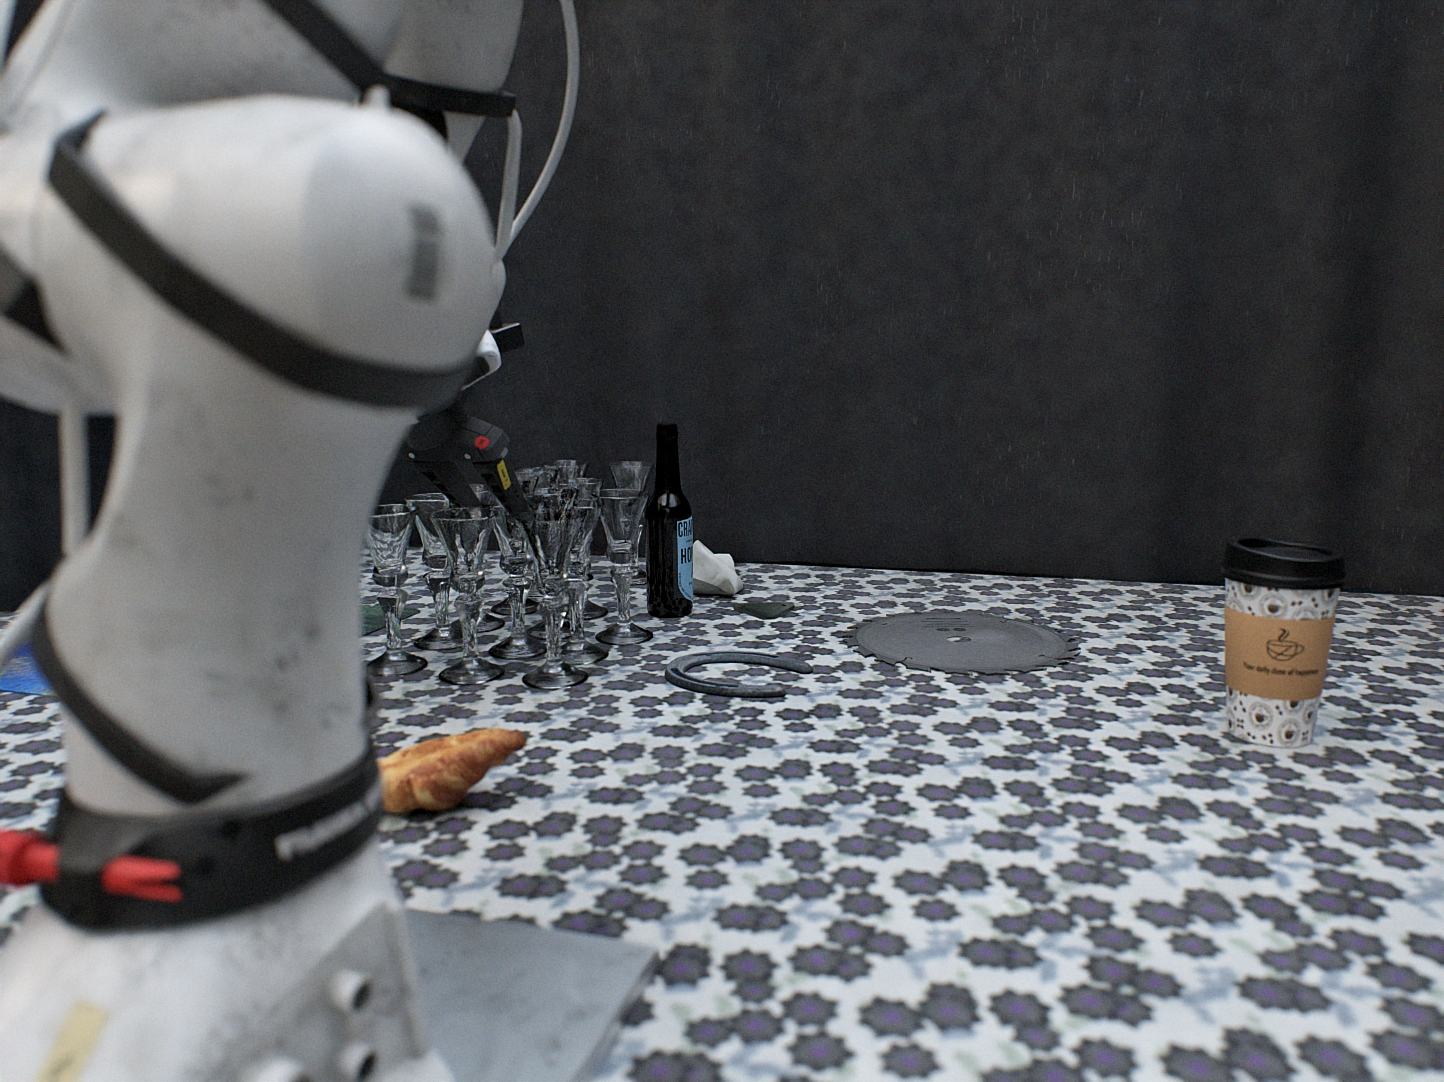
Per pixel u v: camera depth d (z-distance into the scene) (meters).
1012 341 1.442
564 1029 0.485
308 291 0.321
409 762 0.731
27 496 1.357
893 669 1.054
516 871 0.656
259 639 0.383
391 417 0.370
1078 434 1.424
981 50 1.394
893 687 0.999
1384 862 0.656
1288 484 1.368
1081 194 1.377
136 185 0.336
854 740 0.867
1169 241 1.353
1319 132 1.293
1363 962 0.552
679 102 1.505
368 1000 0.409
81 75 0.383
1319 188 1.302
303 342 0.327
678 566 1.248
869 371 1.492
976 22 1.389
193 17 0.396
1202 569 1.424
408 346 0.345
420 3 0.661
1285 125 1.306
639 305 1.562
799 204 1.492
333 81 0.439
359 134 0.331
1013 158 1.402
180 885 0.376
